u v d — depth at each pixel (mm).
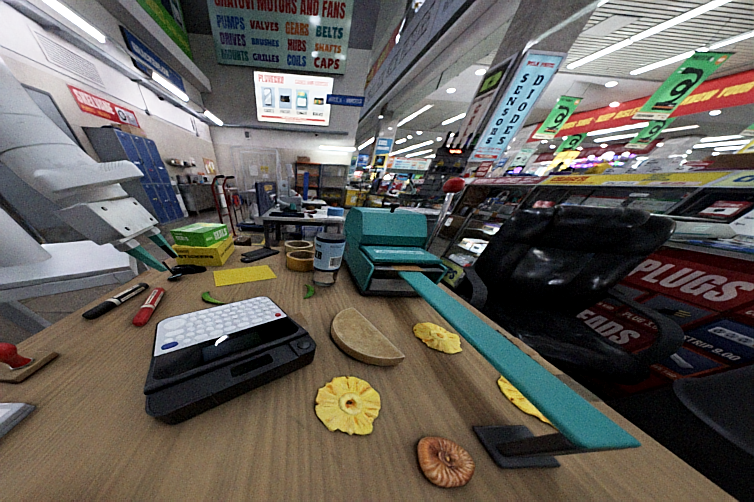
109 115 3183
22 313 604
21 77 2190
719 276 716
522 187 2669
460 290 1107
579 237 797
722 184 1406
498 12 3774
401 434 197
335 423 200
